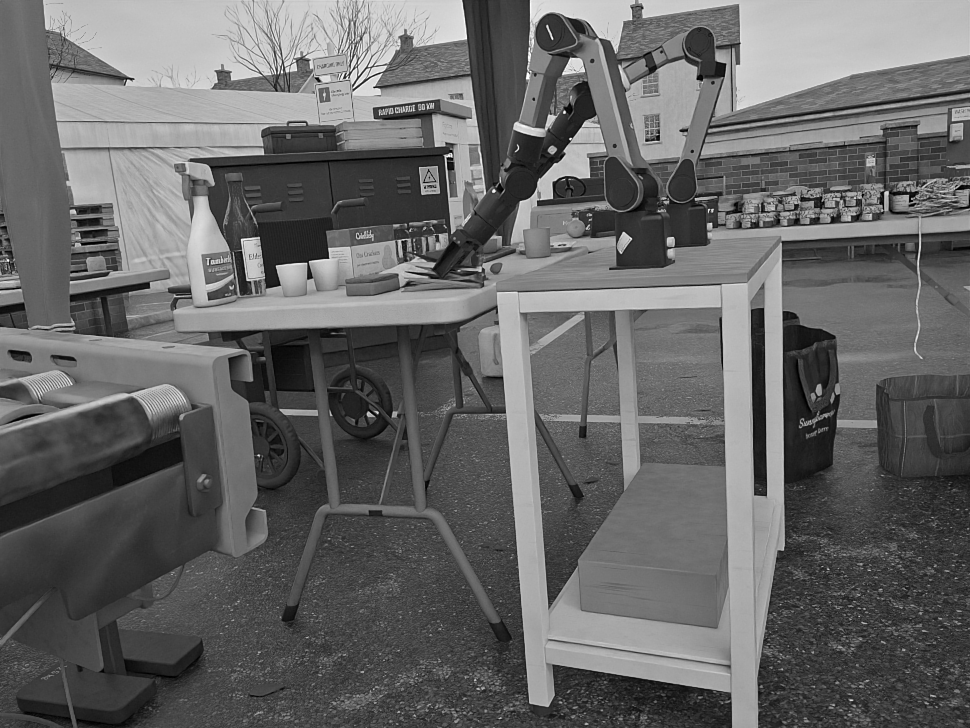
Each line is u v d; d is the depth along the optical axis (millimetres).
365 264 1767
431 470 2560
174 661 1616
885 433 2424
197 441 724
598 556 1444
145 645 1689
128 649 1678
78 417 647
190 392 752
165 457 779
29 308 1450
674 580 1373
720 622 1382
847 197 2553
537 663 1387
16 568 588
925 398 2336
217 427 745
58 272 1444
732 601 1225
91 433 647
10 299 2609
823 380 2424
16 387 762
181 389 757
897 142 9547
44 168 1377
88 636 848
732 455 1178
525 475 1319
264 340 2675
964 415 2321
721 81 1629
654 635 1359
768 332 1823
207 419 732
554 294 1235
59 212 1411
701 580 1353
